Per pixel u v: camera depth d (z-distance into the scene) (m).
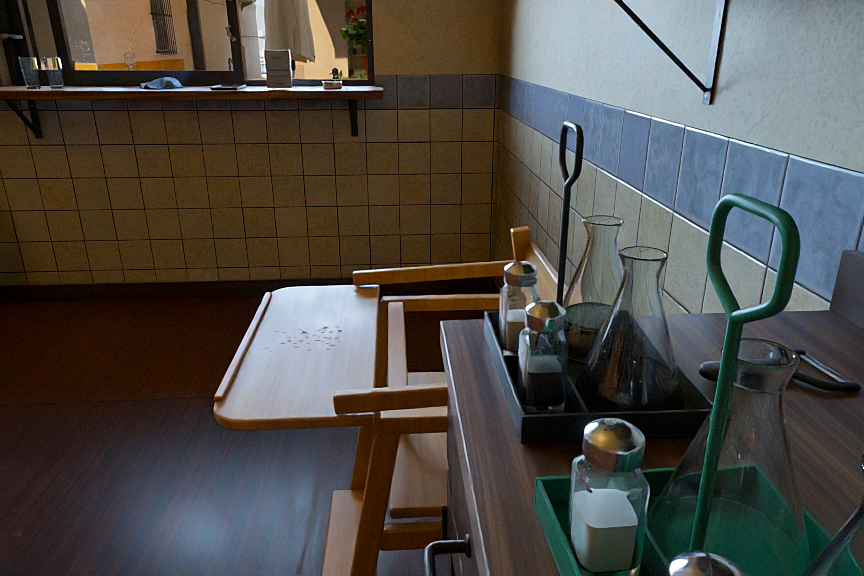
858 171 0.694
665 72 1.167
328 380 0.892
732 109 0.942
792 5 0.801
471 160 3.045
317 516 1.711
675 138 1.131
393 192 3.076
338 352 0.973
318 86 2.912
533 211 2.284
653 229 1.234
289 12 5.042
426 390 0.801
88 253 3.090
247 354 0.968
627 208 1.368
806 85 0.776
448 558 0.757
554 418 0.474
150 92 2.629
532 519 0.405
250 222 3.084
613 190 1.452
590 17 1.593
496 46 2.874
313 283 3.199
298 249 3.146
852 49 0.700
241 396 0.853
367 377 0.900
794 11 0.797
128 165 2.958
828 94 0.738
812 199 0.769
